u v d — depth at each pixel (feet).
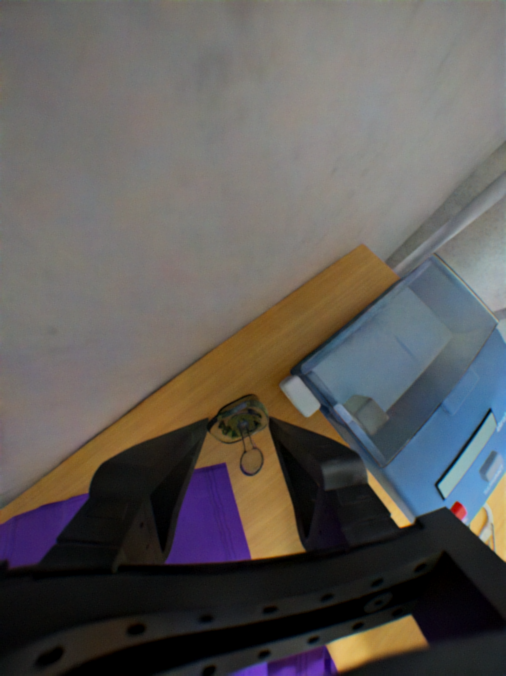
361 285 0.589
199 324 0.358
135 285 0.184
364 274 0.600
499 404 0.354
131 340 0.254
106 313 0.186
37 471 0.380
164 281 0.207
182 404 0.492
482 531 0.383
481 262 1.239
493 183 0.469
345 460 0.201
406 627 0.338
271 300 0.531
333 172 0.230
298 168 0.190
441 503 0.313
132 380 0.359
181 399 0.495
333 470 0.190
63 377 0.211
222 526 0.406
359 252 0.625
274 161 0.165
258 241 0.261
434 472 0.312
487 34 0.172
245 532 0.408
